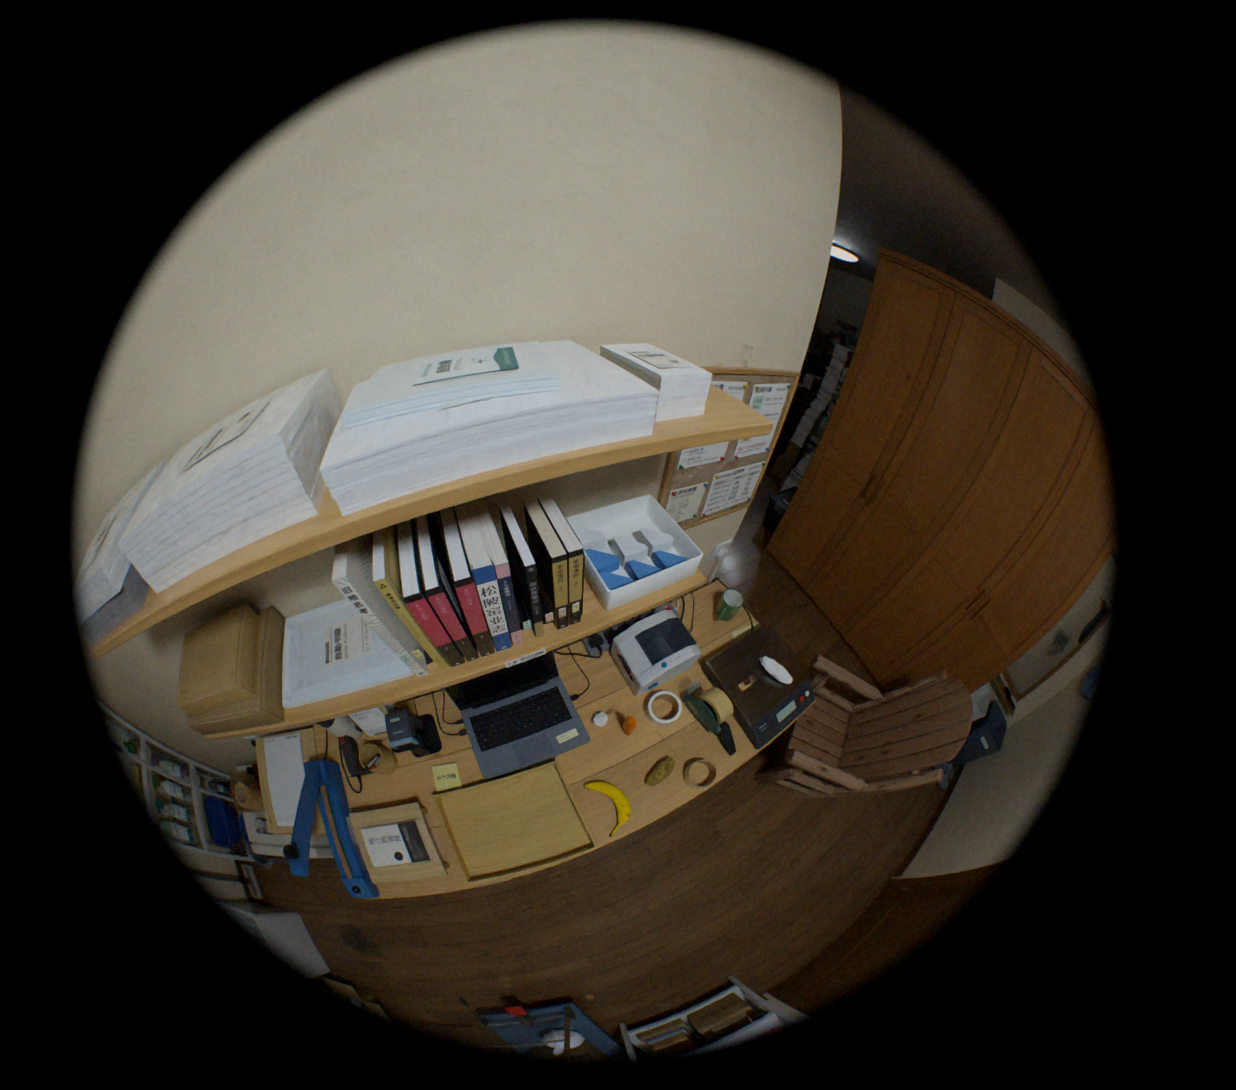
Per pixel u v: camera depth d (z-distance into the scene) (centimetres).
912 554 125.7
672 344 50.4
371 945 43.9
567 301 38.5
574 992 46.3
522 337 39.9
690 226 34.6
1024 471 52.9
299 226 14.1
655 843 112.1
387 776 68.1
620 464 65.4
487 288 32.8
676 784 74.7
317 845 60.1
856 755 105.9
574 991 46.9
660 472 72.4
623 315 43.3
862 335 112.9
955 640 101.7
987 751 73.4
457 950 58.8
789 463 300.0
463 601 38.8
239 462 15.4
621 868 103.0
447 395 24.6
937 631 113.2
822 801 116.7
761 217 35.0
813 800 118.3
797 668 91.4
